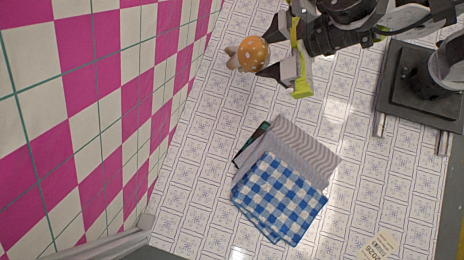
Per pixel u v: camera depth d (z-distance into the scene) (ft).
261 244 1.814
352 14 1.103
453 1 1.003
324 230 1.830
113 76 0.993
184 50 1.662
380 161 1.932
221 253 1.803
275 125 1.923
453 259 3.914
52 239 0.928
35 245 0.850
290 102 2.038
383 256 1.788
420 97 1.892
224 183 1.907
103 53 0.894
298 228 1.793
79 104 0.854
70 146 0.873
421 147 1.951
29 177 0.740
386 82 1.974
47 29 0.654
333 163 1.912
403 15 1.081
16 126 0.651
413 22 1.121
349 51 2.129
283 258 1.793
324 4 1.132
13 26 0.569
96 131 0.993
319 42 1.339
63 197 0.918
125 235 1.527
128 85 1.120
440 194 1.876
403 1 1.140
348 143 1.963
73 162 0.914
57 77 0.731
